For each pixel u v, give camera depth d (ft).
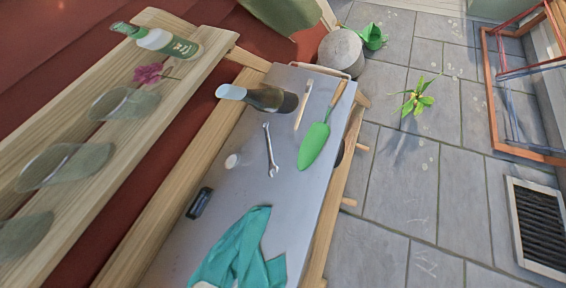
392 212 3.246
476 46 5.118
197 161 1.742
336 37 3.943
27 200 1.064
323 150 1.906
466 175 3.502
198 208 1.648
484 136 3.862
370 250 2.996
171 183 1.558
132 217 1.530
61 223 0.873
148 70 1.091
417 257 2.934
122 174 0.990
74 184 0.958
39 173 0.952
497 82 4.514
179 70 1.320
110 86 1.138
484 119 4.048
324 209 2.784
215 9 1.910
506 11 5.200
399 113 4.181
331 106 2.062
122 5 1.285
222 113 1.914
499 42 5.166
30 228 0.866
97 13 1.190
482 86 4.469
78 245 1.286
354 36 3.981
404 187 3.433
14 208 0.902
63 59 1.109
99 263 1.387
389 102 4.331
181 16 1.647
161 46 1.155
